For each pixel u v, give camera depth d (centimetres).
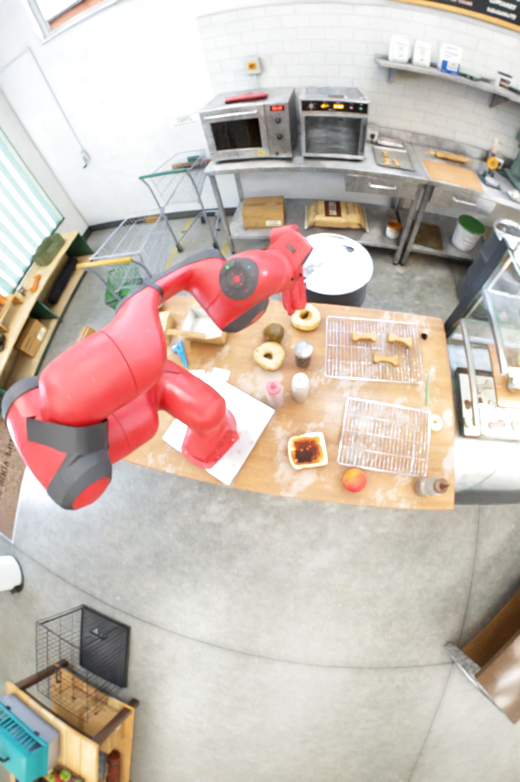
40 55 101.0
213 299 49.2
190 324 112.3
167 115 178.0
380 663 111.9
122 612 142.3
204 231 275.3
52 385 27.1
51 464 28.5
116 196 265.7
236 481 87.8
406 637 116.8
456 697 86.3
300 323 103.6
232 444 90.4
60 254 235.0
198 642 131.6
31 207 214.5
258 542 156.1
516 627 89.9
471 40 74.2
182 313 117.9
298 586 142.0
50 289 271.0
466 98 115.3
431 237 206.4
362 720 93.0
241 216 242.9
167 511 169.8
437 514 146.2
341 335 103.8
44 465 28.4
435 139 155.8
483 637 94.0
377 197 228.1
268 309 112.7
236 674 119.9
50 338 244.5
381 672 108.7
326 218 212.5
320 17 92.9
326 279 138.3
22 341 217.4
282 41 114.2
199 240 270.0
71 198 265.5
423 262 224.5
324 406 94.0
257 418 93.8
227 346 108.2
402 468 82.0
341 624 128.1
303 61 127.1
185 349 110.3
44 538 167.6
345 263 141.4
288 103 127.6
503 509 137.3
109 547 162.5
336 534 152.1
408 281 217.6
